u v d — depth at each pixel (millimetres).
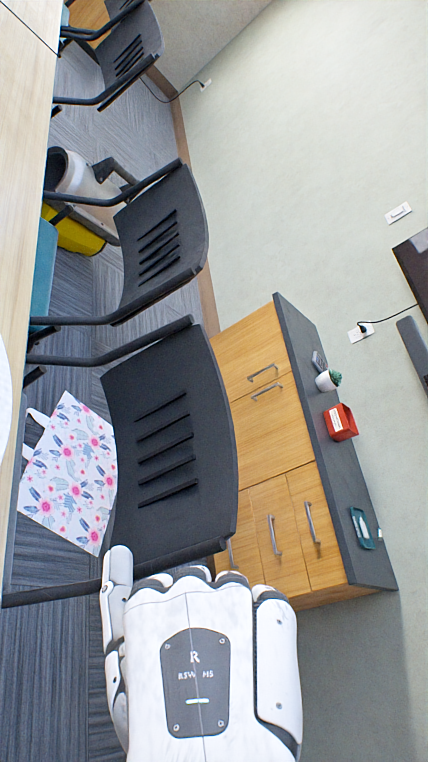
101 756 1308
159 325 2527
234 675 192
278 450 1872
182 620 213
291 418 1888
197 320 2887
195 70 4222
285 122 3164
